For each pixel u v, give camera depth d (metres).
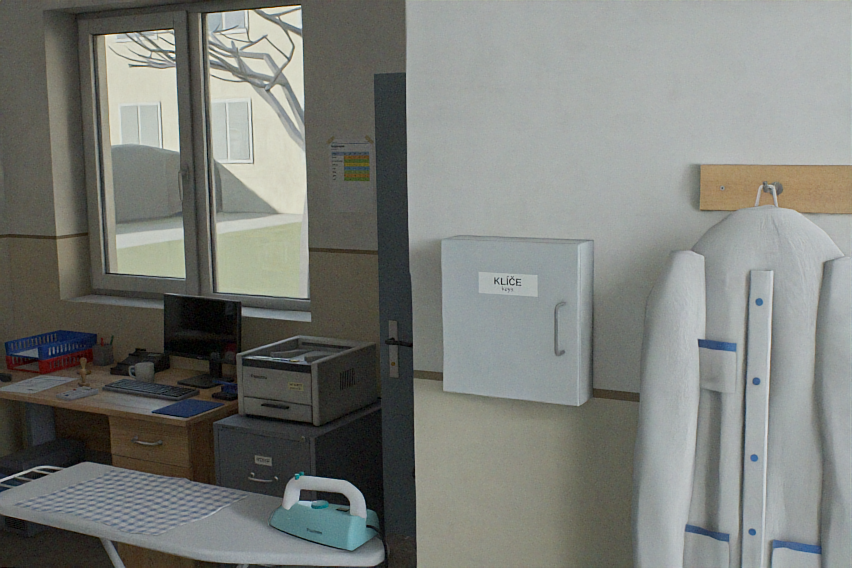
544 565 2.164
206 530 2.567
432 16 2.120
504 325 2.046
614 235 2.002
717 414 1.831
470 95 2.104
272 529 2.562
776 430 1.788
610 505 2.078
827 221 1.818
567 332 1.986
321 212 4.538
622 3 1.935
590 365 2.041
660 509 1.880
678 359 1.831
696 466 1.867
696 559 1.883
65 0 5.076
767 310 1.751
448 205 2.159
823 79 1.790
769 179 1.837
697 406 1.843
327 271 4.564
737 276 1.775
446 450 2.238
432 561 2.291
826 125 1.798
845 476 1.723
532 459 2.145
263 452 4.057
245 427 4.083
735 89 1.861
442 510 2.262
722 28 1.858
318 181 4.525
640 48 1.931
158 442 4.209
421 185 2.181
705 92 1.886
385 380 4.005
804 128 1.815
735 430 1.802
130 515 2.671
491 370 2.072
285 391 4.107
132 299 5.339
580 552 2.122
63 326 5.373
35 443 5.161
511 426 2.158
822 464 1.756
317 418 4.052
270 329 4.750
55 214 5.295
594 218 2.016
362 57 4.343
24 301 5.486
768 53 1.827
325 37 4.414
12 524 4.934
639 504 1.906
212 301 4.625
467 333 2.086
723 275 1.787
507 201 2.096
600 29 1.961
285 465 4.015
